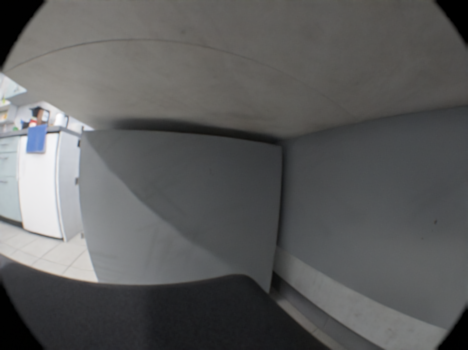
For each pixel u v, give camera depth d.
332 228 0.305
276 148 0.447
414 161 0.141
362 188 0.244
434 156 0.104
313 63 0.122
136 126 0.350
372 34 0.056
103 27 0.051
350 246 0.252
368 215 0.225
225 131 0.435
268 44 0.106
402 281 0.121
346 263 0.251
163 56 0.116
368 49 0.074
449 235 0.063
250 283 0.137
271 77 0.163
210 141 0.363
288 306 0.483
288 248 0.442
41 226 0.428
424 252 0.101
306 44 0.097
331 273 0.281
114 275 0.253
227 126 0.385
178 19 0.072
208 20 0.078
